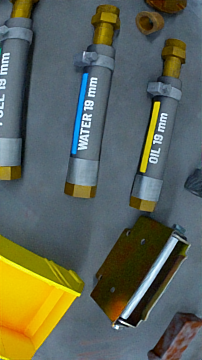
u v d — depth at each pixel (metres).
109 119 0.298
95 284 0.324
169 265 0.287
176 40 0.290
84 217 0.304
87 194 0.269
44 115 0.269
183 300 0.395
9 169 0.235
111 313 0.264
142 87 0.308
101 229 0.315
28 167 0.270
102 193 0.308
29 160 0.270
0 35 0.207
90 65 0.255
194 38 0.329
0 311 0.275
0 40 0.219
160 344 0.384
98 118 0.262
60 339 0.318
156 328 0.383
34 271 0.224
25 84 0.255
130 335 0.364
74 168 0.266
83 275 0.315
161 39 0.308
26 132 0.264
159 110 0.295
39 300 0.292
